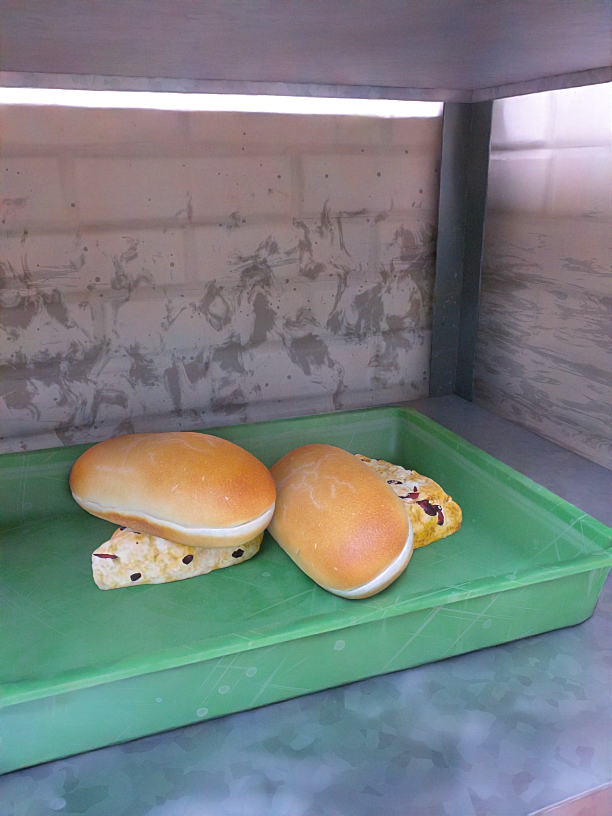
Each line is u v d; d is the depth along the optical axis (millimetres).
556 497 442
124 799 292
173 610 410
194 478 402
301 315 739
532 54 496
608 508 539
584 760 309
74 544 483
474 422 723
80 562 461
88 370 676
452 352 799
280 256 712
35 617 404
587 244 646
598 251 635
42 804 289
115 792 295
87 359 672
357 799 291
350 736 323
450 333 791
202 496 397
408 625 348
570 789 295
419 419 584
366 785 297
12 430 662
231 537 402
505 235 750
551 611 383
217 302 701
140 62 521
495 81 647
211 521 396
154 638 386
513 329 756
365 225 738
